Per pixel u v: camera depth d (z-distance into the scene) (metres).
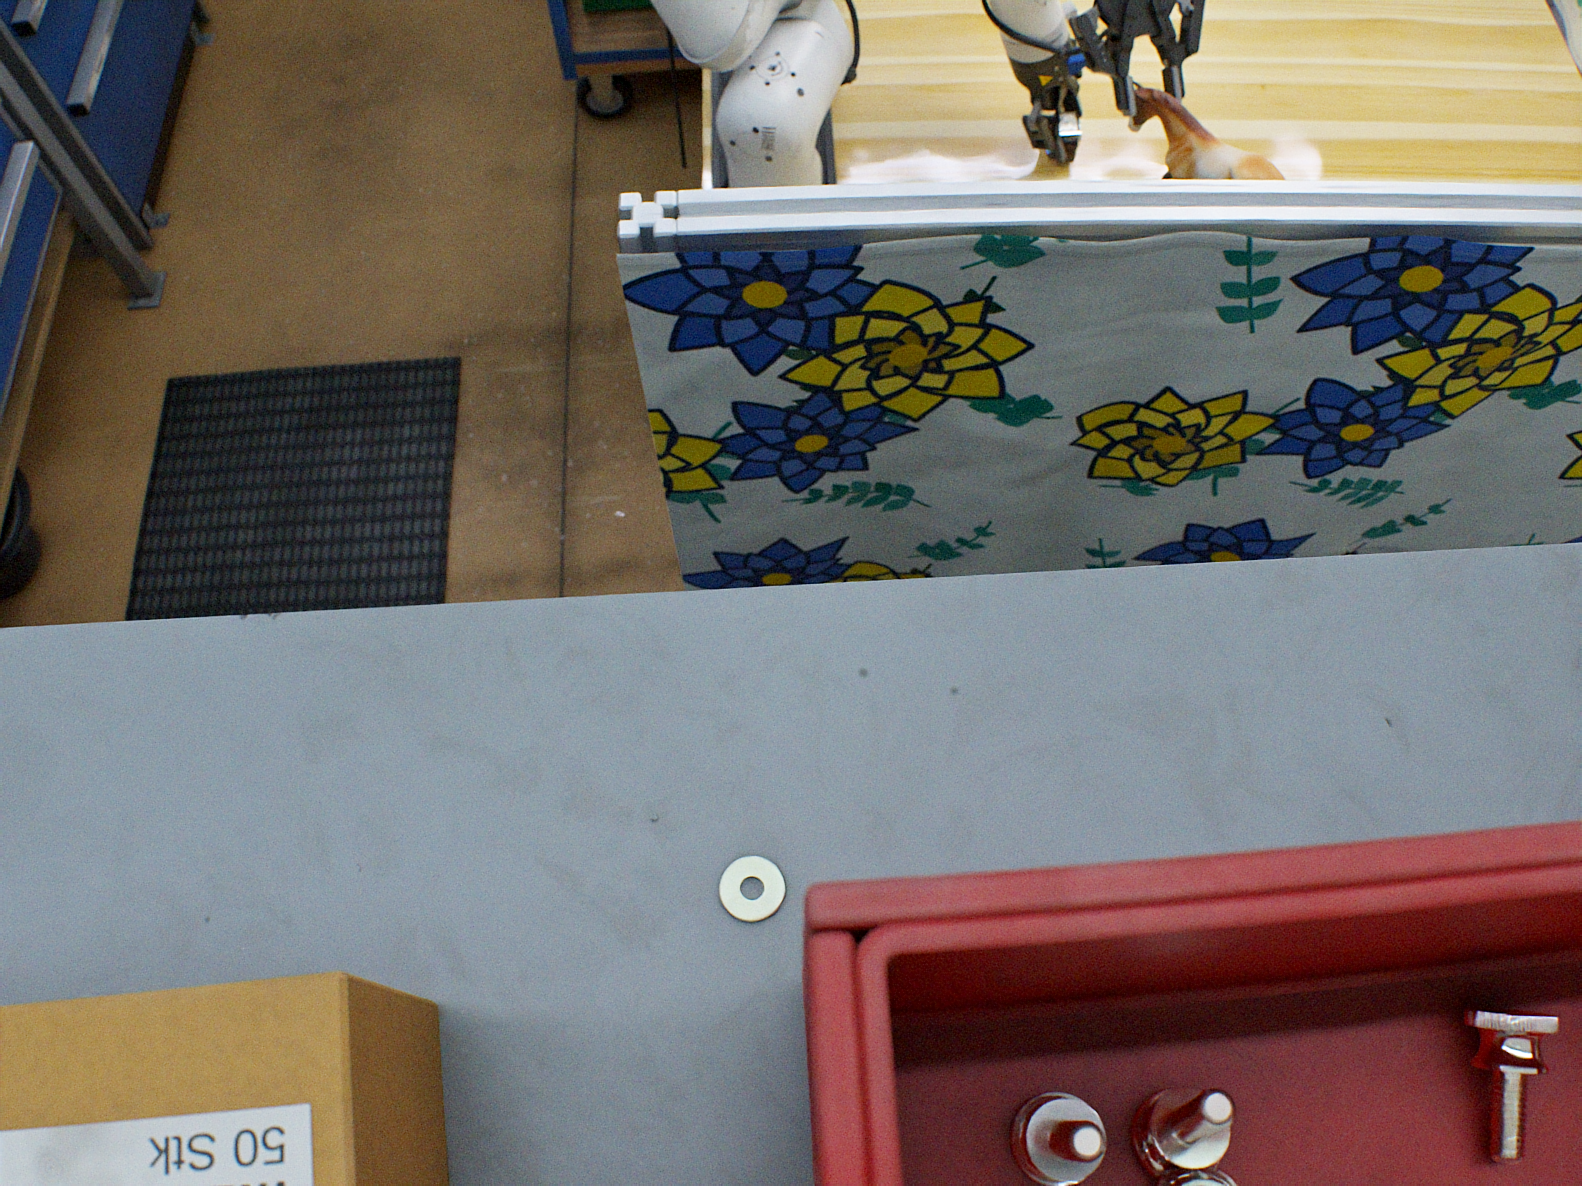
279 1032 0.207
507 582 2.173
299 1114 0.202
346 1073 0.205
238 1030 0.208
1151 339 0.709
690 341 0.686
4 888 0.279
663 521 2.217
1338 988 0.255
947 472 0.847
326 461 2.269
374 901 0.278
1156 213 0.624
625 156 2.567
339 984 0.211
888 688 0.297
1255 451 0.831
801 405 0.748
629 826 0.284
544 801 0.287
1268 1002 0.255
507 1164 0.255
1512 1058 0.235
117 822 0.285
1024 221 0.623
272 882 0.280
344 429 2.296
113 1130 0.200
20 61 2.002
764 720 0.294
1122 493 0.876
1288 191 0.631
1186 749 0.290
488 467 2.267
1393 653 0.299
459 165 2.567
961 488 0.865
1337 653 0.299
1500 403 0.779
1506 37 1.615
